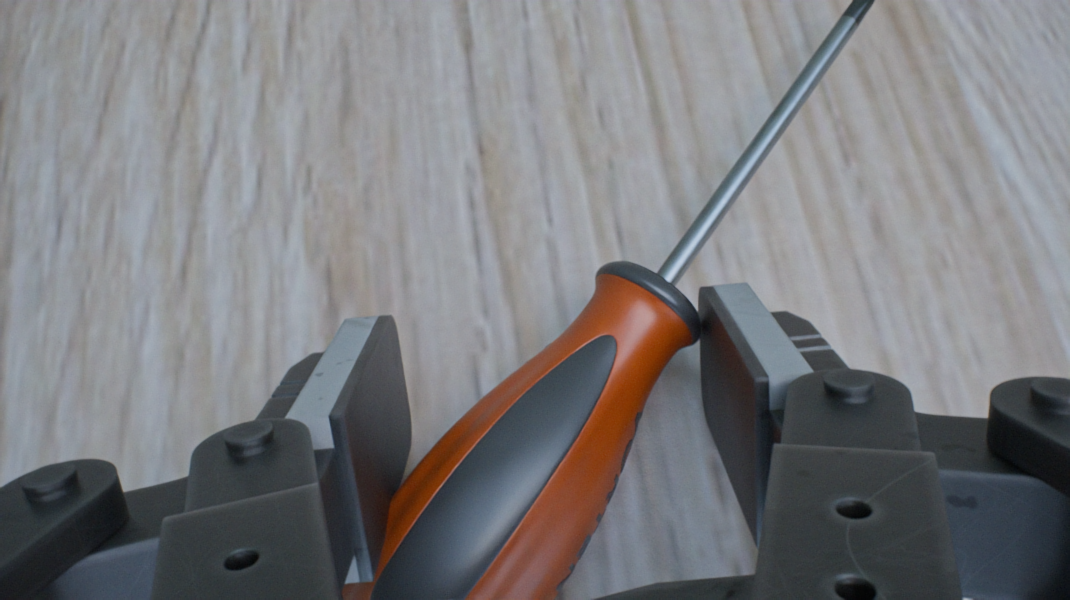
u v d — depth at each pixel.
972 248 0.147
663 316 0.126
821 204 0.153
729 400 0.114
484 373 0.146
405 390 0.137
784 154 0.157
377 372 0.118
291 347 0.151
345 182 0.163
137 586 0.085
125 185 0.167
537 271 0.153
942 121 0.157
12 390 0.153
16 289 0.161
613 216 0.155
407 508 0.115
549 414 0.117
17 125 0.175
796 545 0.058
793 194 0.154
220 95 0.173
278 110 0.171
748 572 0.131
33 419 0.151
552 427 0.116
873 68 0.162
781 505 0.063
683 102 0.163
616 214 0.155
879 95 0.160
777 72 0.164
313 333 0.152
